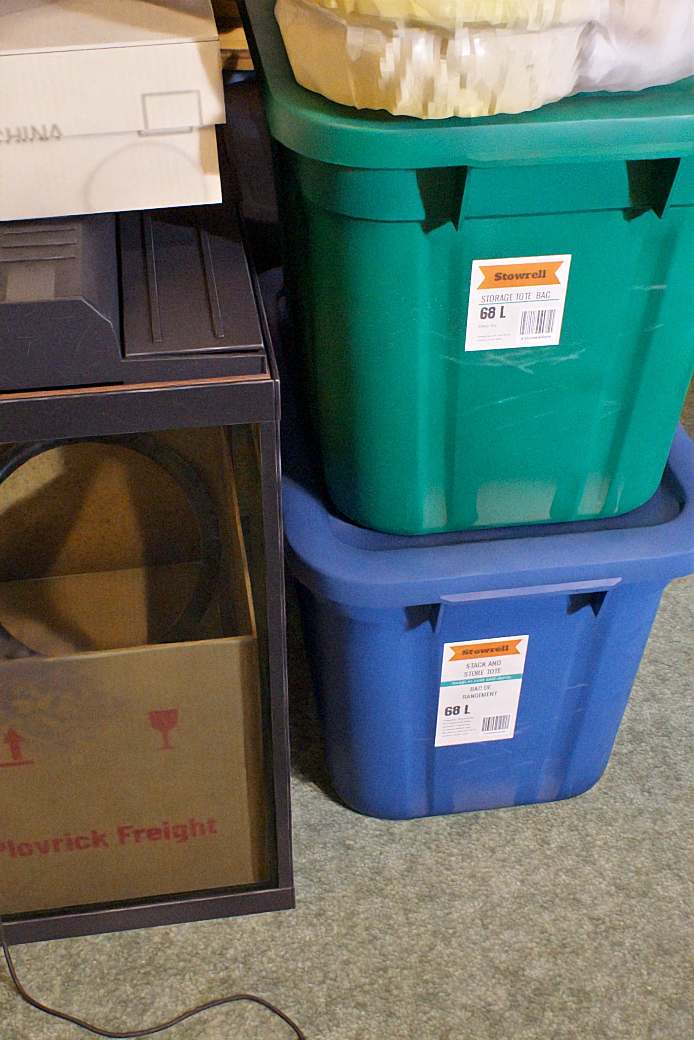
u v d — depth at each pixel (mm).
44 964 1252
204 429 1438
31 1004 1218
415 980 1241
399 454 1082
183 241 1044
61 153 927
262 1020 1207
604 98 891
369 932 1282
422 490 1113
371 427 1069
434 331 1011
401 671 1222
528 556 1112
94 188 947
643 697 1535
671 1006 1221
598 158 872
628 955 1263
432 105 821
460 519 1139
